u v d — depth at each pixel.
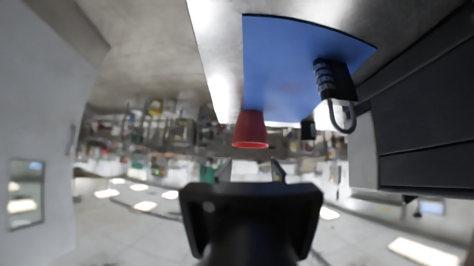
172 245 2.090
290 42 0.149
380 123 0.155
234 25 0.134
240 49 0.176
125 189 5.134
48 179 0.340
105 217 2.108
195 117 3.202
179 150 2.389
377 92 0.157
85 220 1.552
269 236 0.056
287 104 0.339
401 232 1.388
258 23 0.125
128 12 0.574
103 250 1.104
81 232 1.161
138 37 0.851
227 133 2.508
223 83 0.270
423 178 0.072
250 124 0.368
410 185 0.089
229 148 2.451
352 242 1.874
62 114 0.476
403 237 1.215
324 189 5.606
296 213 0.090
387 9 0.059
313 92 0.266
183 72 1.513
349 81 0.153
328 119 0.428
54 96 0.386
